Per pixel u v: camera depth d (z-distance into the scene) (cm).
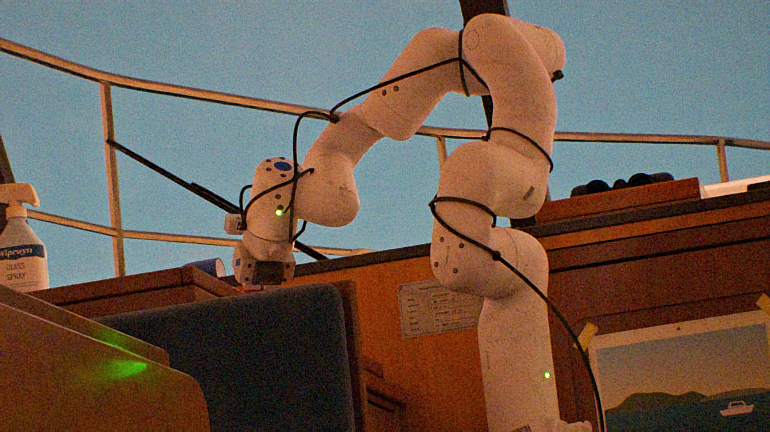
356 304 229.5
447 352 328.5
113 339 167.5
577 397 321.4
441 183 287.2
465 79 303.9
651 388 318.4
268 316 226.0
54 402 146.1
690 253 320.0
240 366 225.9
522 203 288.5
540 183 289.7
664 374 318.2
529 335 286.5
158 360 176.3
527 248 289.6
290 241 313.9
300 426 222.9
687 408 316.3
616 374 320.2
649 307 320.3
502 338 286.6
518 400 284.5
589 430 283.1
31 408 142.2
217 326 227.4
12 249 361.6
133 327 230.1
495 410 286.2
